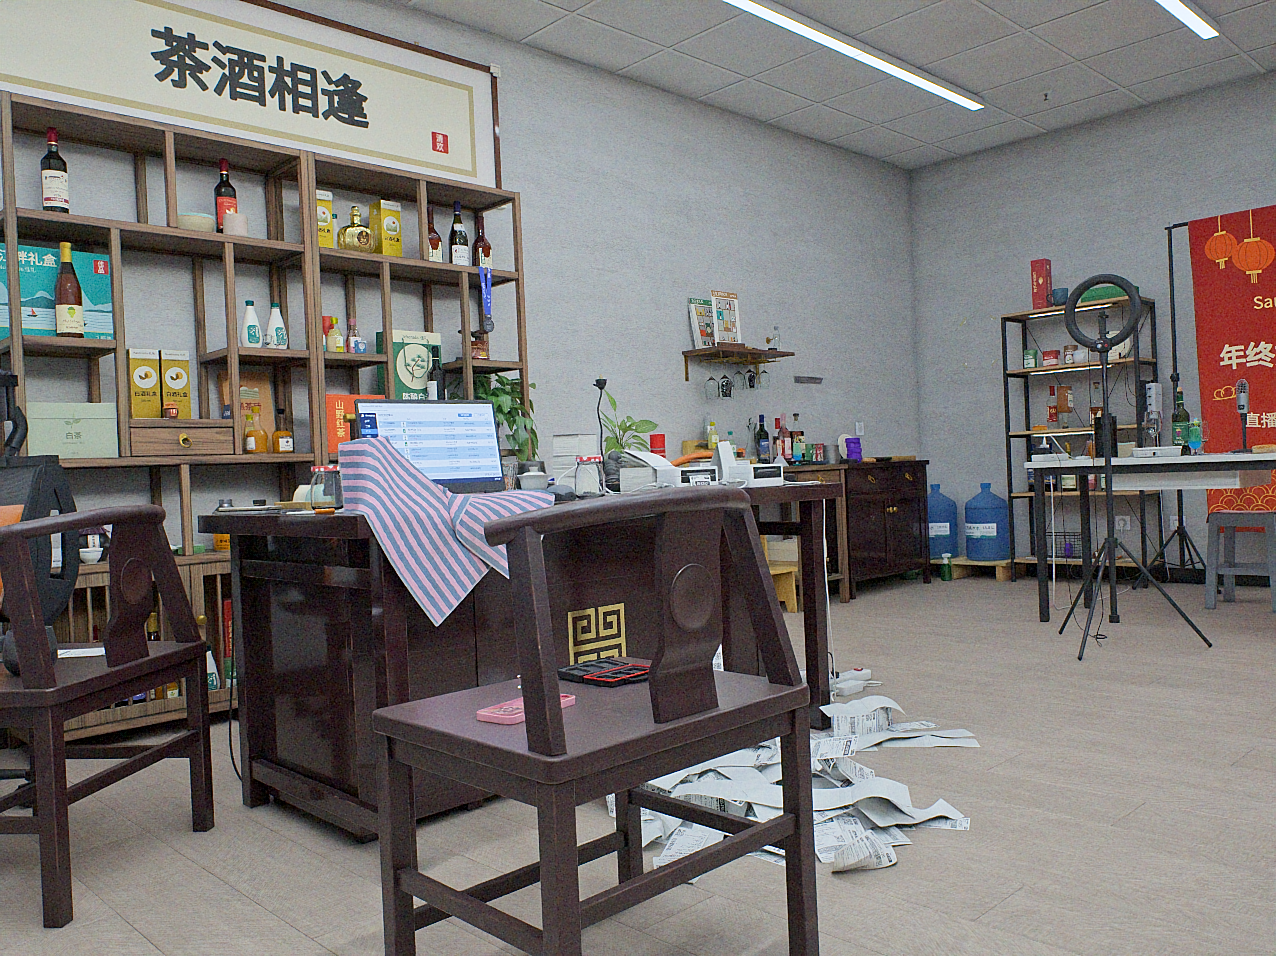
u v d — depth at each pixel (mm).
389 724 1524
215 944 1769
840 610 5414
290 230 3924
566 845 1269
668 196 5393
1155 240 5947
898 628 4757
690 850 2097
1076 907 1766
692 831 2157
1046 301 6199
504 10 4389
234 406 3445
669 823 2171
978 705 3224
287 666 2416
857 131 6199
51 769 1858
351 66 4103
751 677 1690
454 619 2374
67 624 3333
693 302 5488
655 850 2116
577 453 2657
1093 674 3597
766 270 5955
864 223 6680
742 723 1499
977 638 4406
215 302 3717
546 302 4798
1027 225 6493
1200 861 1938
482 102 4549
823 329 6335
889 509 6072
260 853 2199
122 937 1813
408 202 4291
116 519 2042
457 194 4247
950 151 6696
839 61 5109
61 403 3096
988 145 6603
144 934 1821
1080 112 6038
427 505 2054
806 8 4497
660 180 5354
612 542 2727
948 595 5815
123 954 1746
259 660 2529
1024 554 6591
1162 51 5163
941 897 1830
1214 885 1830
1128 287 3968
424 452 2380
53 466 2628
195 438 3355
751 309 5851
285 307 3863
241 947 1753
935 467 7026
